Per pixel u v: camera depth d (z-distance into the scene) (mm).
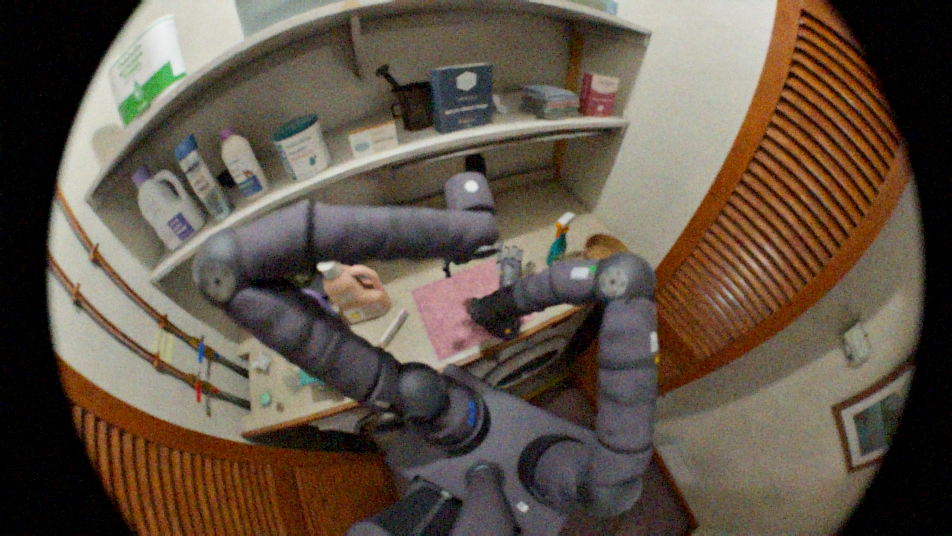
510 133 621
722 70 351
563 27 693
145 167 203
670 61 480
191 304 494
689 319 601
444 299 851
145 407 169
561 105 636
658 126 653
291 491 413
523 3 388
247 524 204
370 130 487
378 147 527
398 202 1075
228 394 513
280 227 213
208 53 248
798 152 194
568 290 395
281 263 218
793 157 213
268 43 255
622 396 293
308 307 264
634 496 260
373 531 175
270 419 560
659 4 370
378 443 1263
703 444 774
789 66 117
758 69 251
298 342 243
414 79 707
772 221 302
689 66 436
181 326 419
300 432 862
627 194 915
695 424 826
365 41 531
